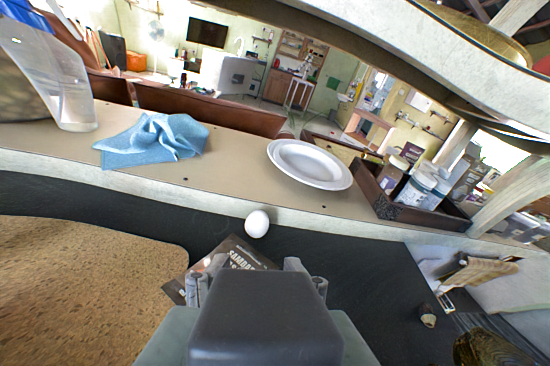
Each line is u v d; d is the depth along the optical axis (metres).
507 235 0.597
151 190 0.323
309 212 0.383
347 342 0.054
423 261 0.629
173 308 0.063
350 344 0.053
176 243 0.285
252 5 0.365
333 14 0.197
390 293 0.330
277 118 0.830
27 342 0.155
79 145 0.304
